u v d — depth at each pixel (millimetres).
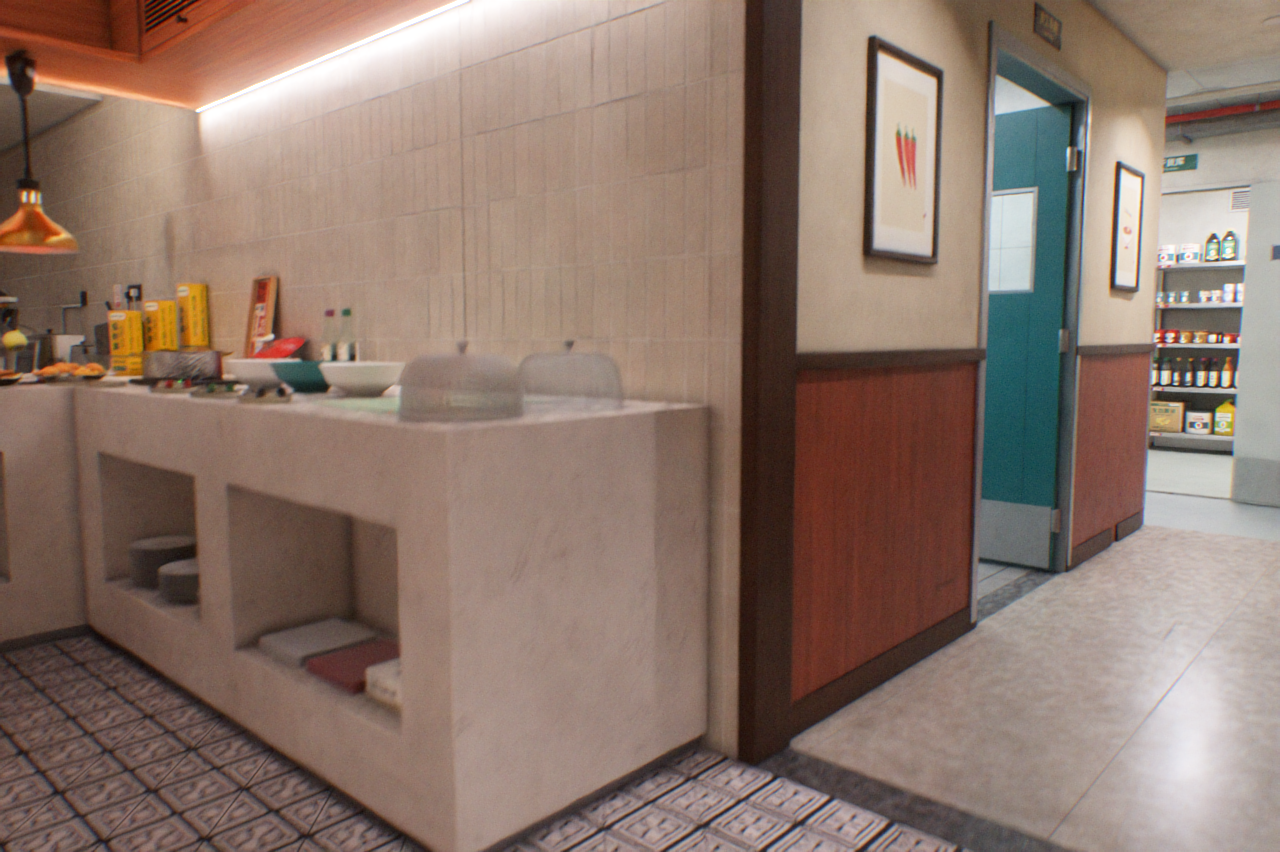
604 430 1986
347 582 2637
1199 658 2995
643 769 2208
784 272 2197
